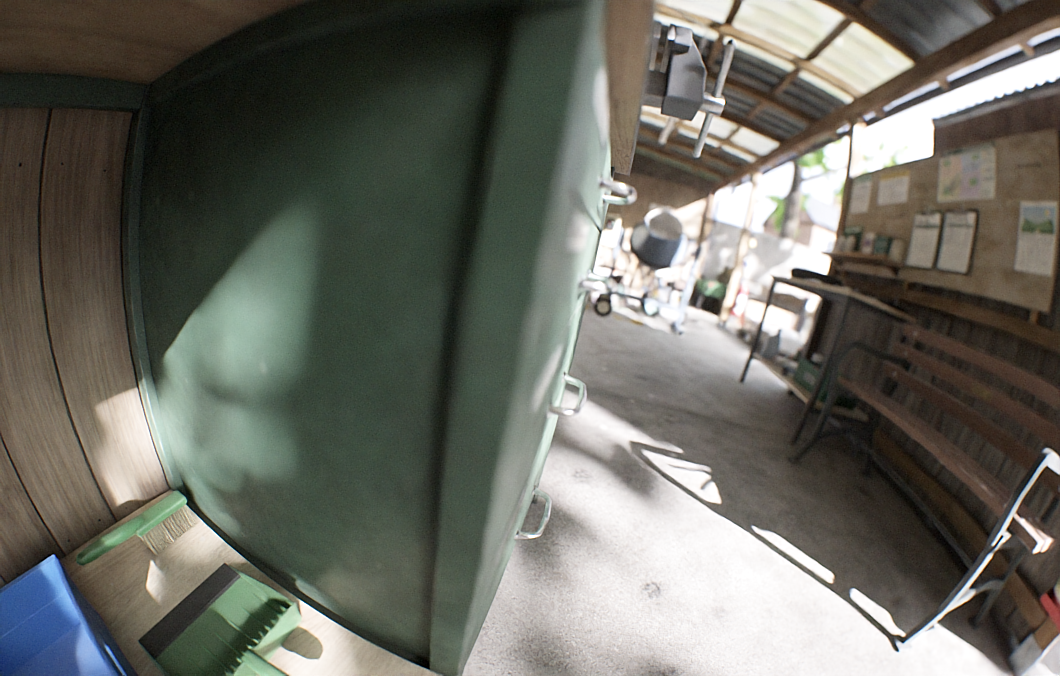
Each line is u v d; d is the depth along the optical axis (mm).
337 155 208
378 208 210
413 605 317
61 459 241
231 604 317
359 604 354
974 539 464
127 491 371
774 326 3711
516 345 189
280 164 223
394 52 180
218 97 226
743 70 2325
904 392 1168
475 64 172
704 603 616
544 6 138
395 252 214
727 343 3611
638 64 244
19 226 144
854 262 1729
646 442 1319
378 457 263
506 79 155
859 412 1371
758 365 2916
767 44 1695
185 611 266
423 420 241
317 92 200
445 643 298
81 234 253
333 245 226
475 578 249
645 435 1372
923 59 765
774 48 1688
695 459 1238
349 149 205
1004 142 406
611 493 994
